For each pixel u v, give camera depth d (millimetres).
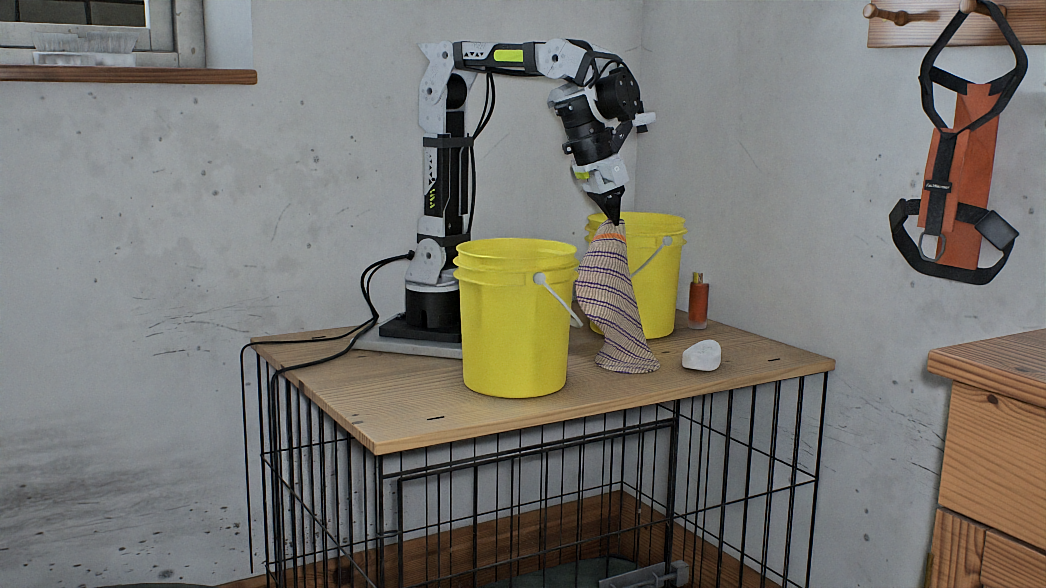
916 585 1518
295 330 1721
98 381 1569
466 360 1393
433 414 1296
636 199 2034
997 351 936
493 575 2026
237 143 1605
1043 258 1290
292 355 1557
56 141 1469
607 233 1459
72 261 1514
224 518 1724
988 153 1295
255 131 1616
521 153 1882
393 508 1895
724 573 1883
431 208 1580
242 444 1713
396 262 1794
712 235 1843
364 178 1730
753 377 1503
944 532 966
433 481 1929
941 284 1427
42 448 1546
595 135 1396
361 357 1553
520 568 2059
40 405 1532
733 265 1802
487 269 1324
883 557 1568
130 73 1475
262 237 1658
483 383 1371
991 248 1352
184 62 1839
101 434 1588
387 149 1741
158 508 1660
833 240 1592
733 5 1736
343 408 1313
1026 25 1259
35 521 1563
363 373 1470
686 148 1883
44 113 1454
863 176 1528
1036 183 1288
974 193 1316
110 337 1565
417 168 1778
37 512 1562
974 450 928
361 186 1730
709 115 1818
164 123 1542
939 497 967
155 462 1642
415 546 1921
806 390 1676
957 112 1327
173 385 1632
